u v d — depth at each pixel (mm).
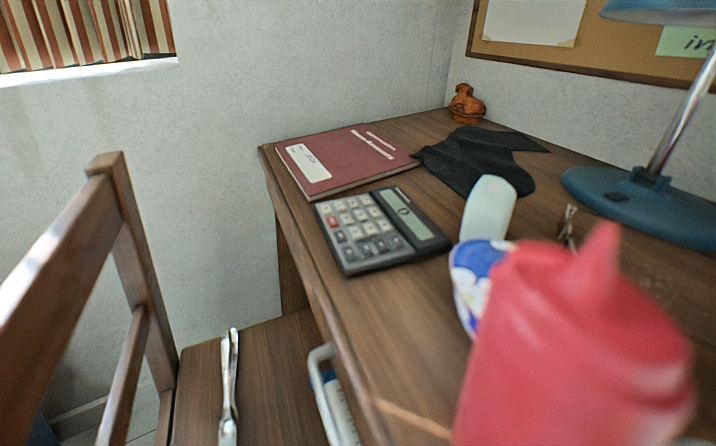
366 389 186
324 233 311
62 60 433
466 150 464
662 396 80
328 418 205
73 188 471
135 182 503
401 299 241
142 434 614
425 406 176
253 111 537
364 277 263
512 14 504
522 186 371
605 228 90
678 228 276
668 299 228
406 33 599
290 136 581
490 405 118
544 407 97
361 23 557
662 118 359
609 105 405
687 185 346
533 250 116
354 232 299
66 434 608
